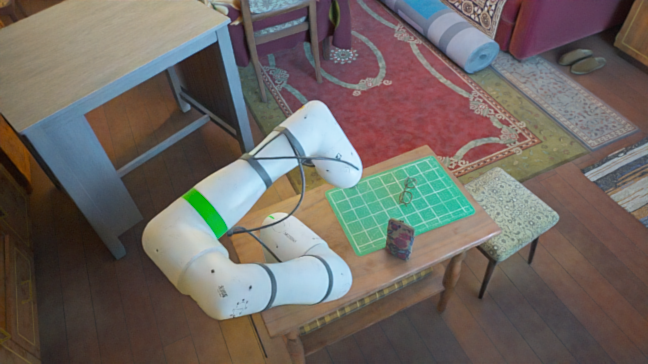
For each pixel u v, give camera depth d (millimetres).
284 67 3343
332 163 1157
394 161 1795
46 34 2087
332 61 3356
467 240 1551
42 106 1760
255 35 2860
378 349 2019
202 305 905
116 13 2169
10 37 2088
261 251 1570
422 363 1970
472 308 2113
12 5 3335
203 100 2802
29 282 2039
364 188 1714
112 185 2190
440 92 3071
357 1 3865
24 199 2443
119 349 2085
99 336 2130
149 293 2255
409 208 1645
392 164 1786
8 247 2054
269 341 2069
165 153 2861
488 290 2164
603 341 1985
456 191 1681
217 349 2060
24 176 2581
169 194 2649
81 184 2065
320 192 1718
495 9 3139
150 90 3270
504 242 1869
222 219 1019
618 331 2009
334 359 2002
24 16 3748
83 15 2175
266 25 2827
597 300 2103
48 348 2107
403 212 1635
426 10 3348
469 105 2974
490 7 3173
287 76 3274
